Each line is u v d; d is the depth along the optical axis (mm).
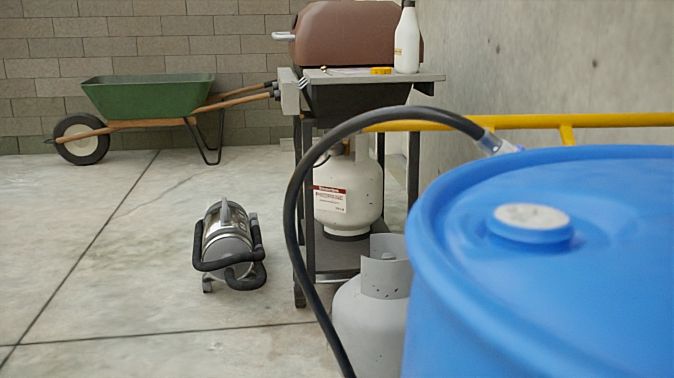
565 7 1535
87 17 4268
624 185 454
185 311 2080
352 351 1473
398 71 1691
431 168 2874
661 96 1179
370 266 1440
